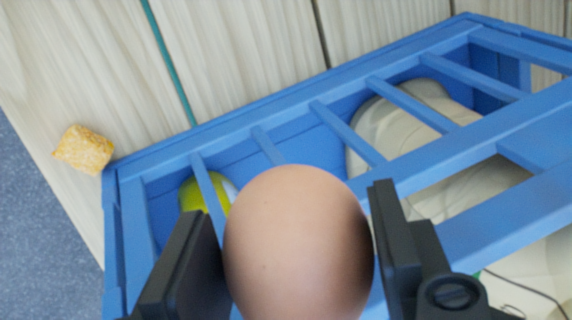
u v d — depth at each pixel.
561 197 0.214
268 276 0.115
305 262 0.114
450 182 0.301
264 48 0.380
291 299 0.112
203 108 0.385
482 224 0.214
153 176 0.352
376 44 0.411
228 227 0.131
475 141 0.265
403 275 0.094
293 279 0.113
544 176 0.227
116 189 0.341
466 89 0.446
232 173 0.404
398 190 0.255
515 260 0.255
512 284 0.259
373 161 0.280
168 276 0.107
